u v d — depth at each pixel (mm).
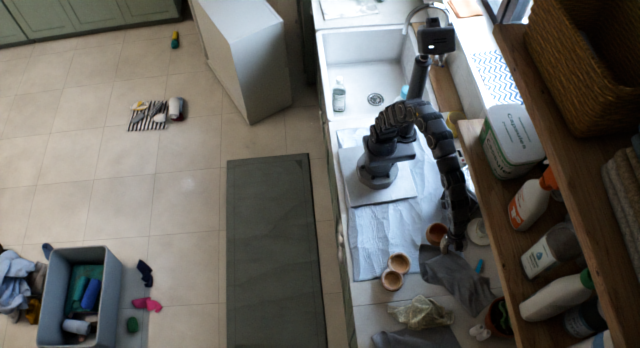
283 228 2600
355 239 1588
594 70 630
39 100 3219
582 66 665
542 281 975
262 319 2326
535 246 913
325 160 2843
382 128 1374
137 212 2689
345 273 1939
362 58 2342
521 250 1018
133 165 2872
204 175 2814
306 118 3023
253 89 2744
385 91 2264
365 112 2197
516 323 930
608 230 657
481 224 1576
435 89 1947
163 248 2561
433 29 1099
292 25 3522
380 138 1456
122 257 2536
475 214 1625
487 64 1694
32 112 3158
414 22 2186
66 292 2353
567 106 750
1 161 2930
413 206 1650
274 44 2542
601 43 852
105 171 2854
